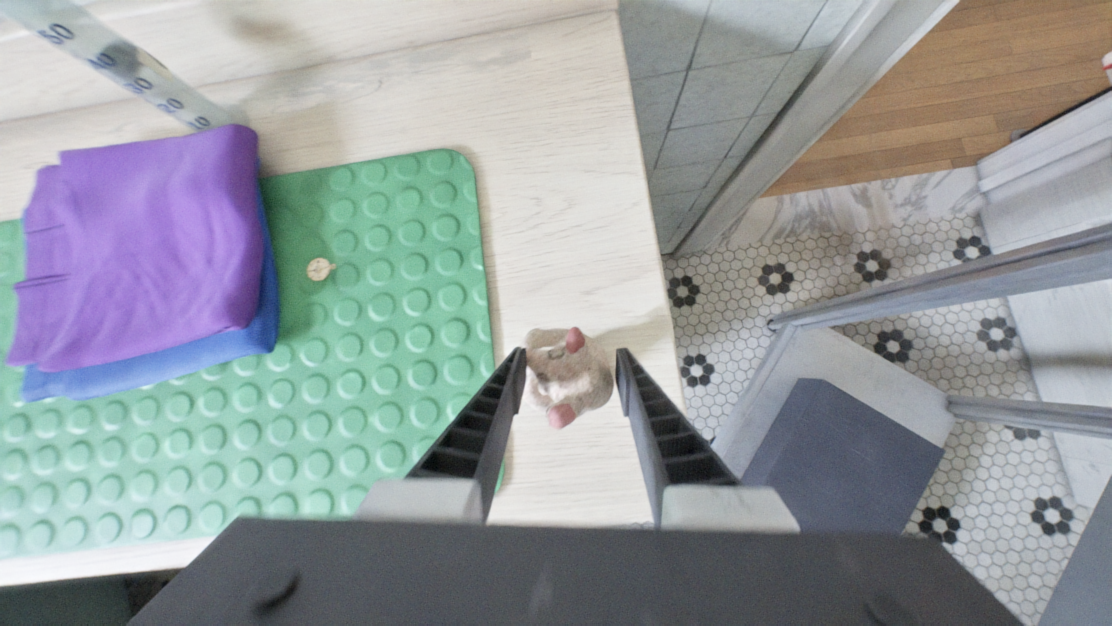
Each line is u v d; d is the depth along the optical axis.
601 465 0.274
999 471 1.022
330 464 0.286
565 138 0.312
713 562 0.066
